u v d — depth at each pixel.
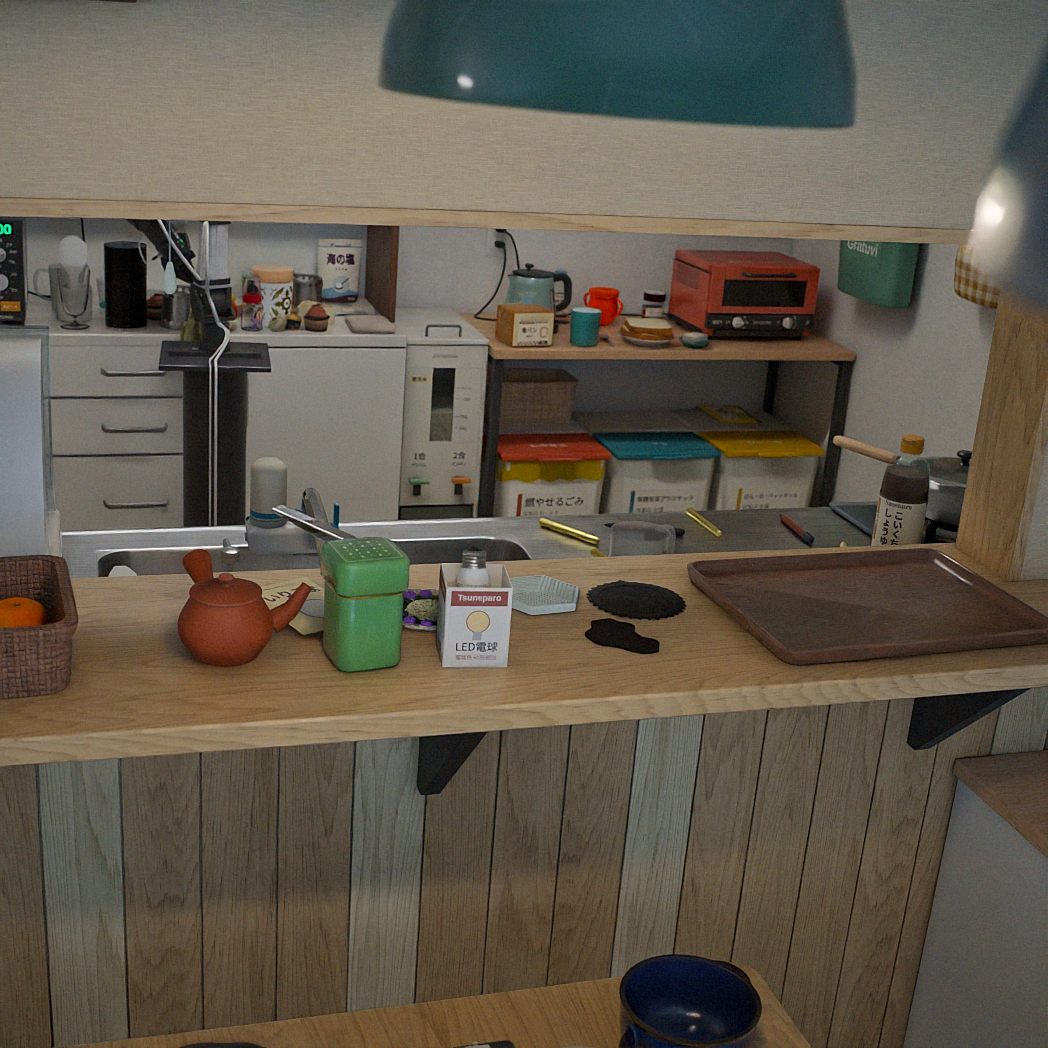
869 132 1.644
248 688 1.461
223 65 1.418
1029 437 1.865
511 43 0.697
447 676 1.522
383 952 1.824
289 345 3.545
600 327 4.094
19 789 1.606
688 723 1.842
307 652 1.552
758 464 4.097
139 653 1.518
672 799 1.875
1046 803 1.886
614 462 3.987
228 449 3.205
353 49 1.449
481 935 1.860
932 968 2.074
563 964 1.915
